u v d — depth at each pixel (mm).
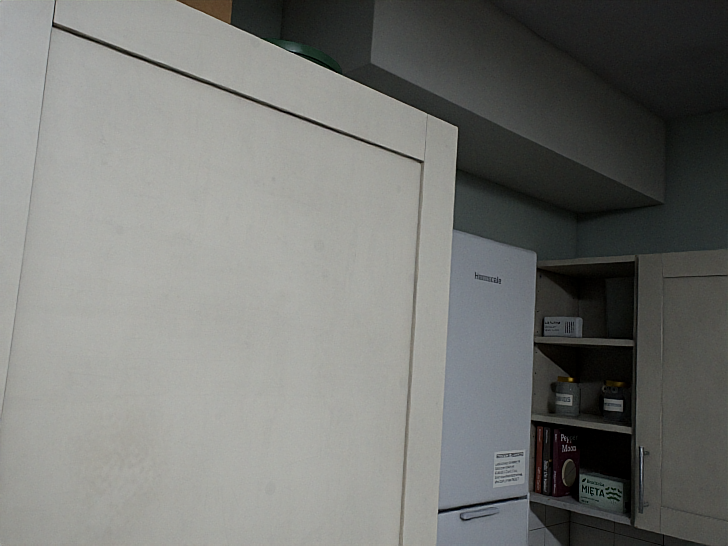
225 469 654
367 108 800
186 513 624
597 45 1676
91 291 571
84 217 569
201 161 649
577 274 2191
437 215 882
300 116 732
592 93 1815
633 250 2174
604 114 1858
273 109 711
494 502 1487
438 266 879
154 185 614
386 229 823
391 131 827
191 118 643
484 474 1420
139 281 601
